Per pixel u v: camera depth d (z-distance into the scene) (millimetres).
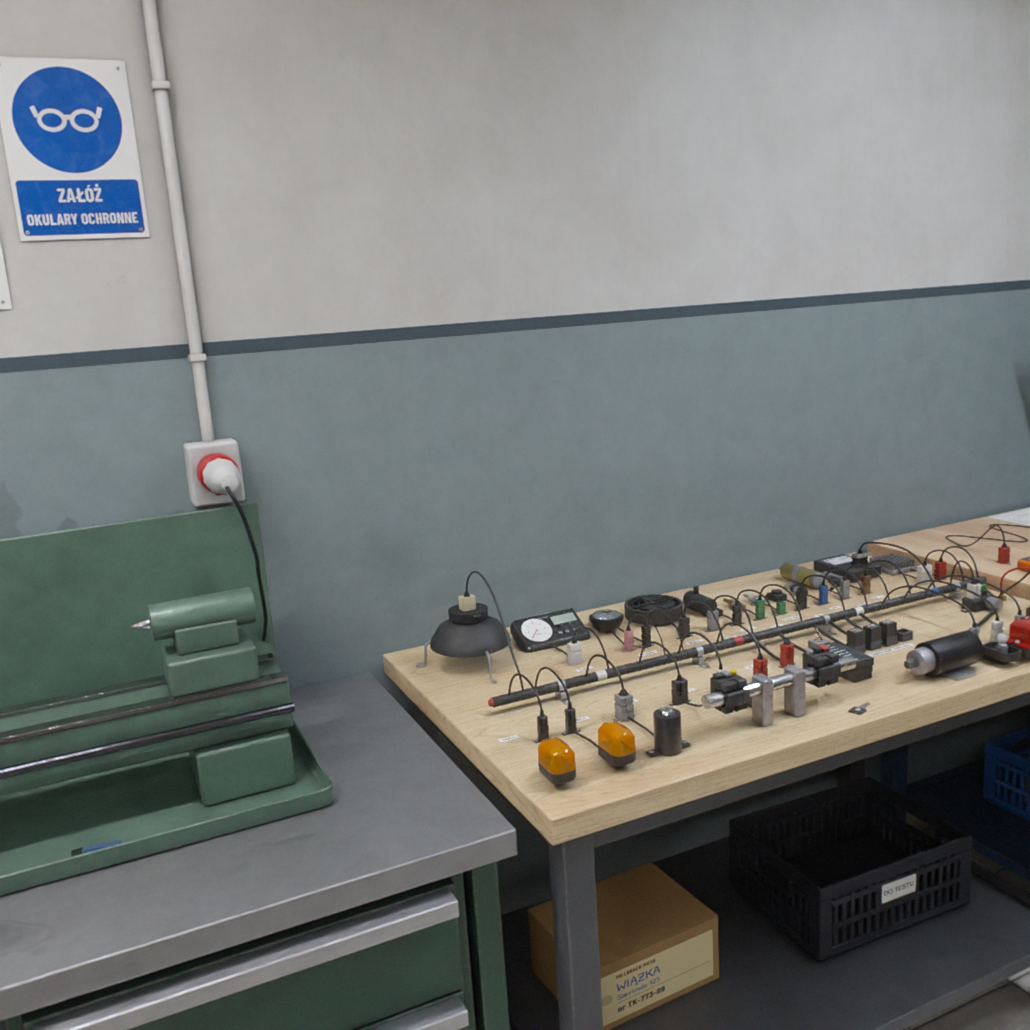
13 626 1553
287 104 1730
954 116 2391
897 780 2583
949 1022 2077
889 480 2513
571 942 1398
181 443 1754
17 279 1600
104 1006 1151
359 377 1872
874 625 1826
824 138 2237
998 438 2658
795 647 1836
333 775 1538
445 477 1985
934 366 2510
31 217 1590
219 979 1185
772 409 2311
